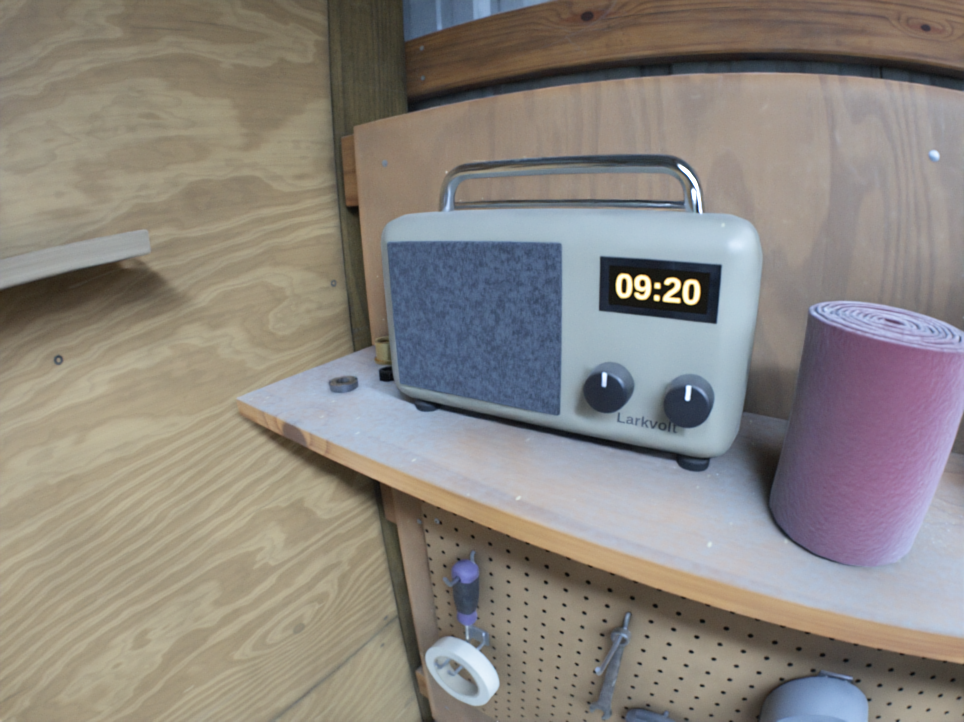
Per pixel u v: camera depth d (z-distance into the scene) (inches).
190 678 18.31
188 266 16.73
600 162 10.67
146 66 13.27
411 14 24.33
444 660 24.69
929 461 5.96
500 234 11.18
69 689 13.06
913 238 9.41
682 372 9.83
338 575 26.28
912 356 5.64
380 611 30.01
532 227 10.75
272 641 22.56
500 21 20.03
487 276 11.56
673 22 15.83
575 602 19.36
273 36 17.17
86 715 13.53
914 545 7.12
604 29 17.54
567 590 19.41
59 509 13.35
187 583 18.19
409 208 19.24
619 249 9.74
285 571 22.95
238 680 20.74
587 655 19.98
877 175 9.54
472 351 12.51
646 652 17.86
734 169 11.87
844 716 10.96
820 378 7.25
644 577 8.42
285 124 18.90
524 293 11.19
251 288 19.31
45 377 12.68
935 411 5.66
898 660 11.16
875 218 9.93
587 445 12.52
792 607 6.72
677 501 9.85
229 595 20.13
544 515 9.80
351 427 14.13
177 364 17.01
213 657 19.44
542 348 11.40
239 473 20.11
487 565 21.97
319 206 21.43
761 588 7.11
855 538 6.83
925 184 8.76
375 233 20.82
